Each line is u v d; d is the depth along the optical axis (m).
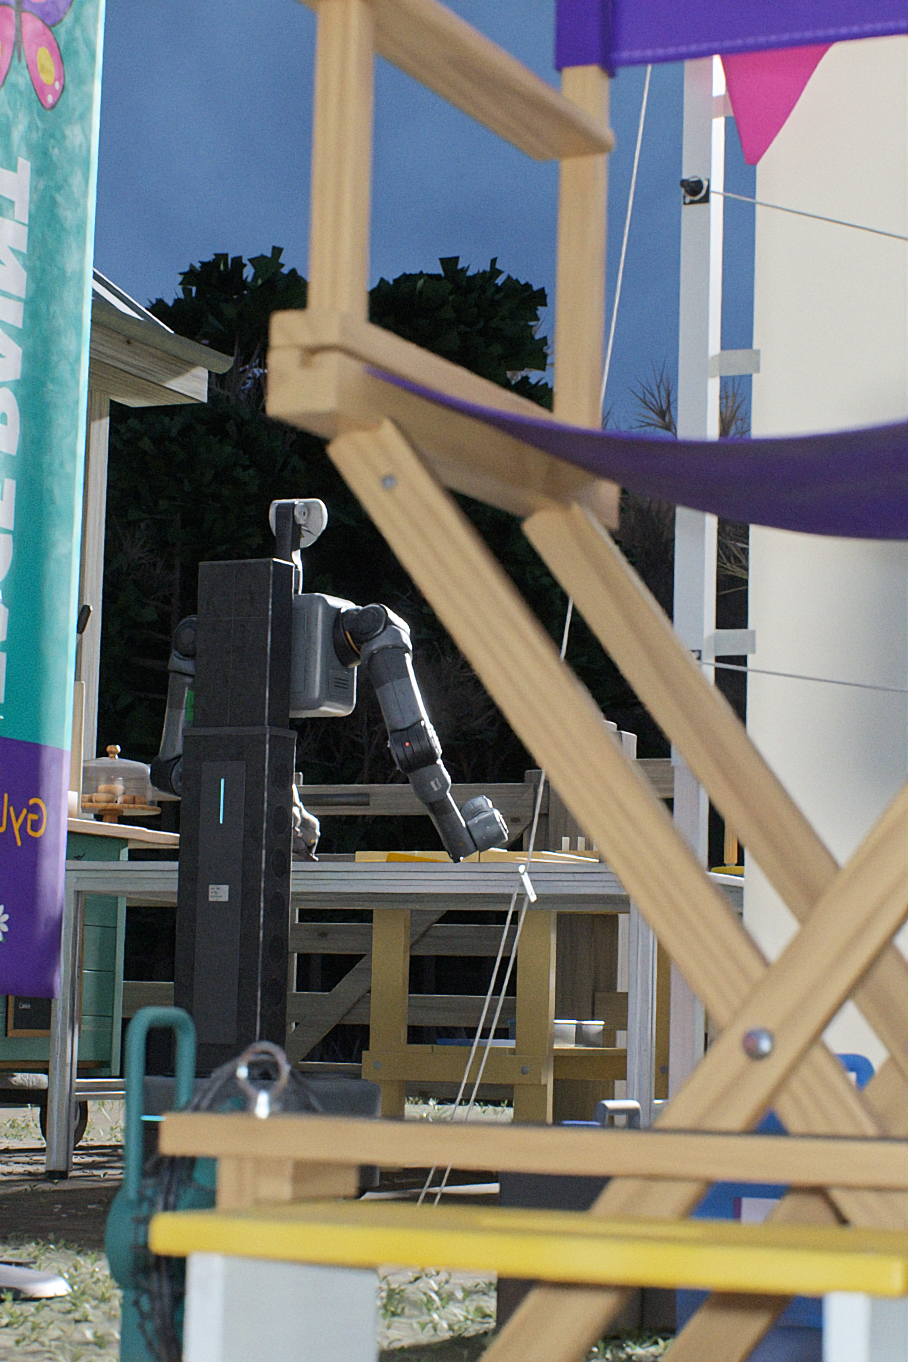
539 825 9.100
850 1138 1.484
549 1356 1.614
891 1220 1.572
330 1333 1.445
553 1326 1.615
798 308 3.956
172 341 12.684
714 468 1.801
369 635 6.424
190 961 6.338
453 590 1.712
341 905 7.745
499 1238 1.293
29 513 5.164
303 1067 9.302
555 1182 3.777
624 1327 3.741
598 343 2.063
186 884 6.363
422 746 6.279
